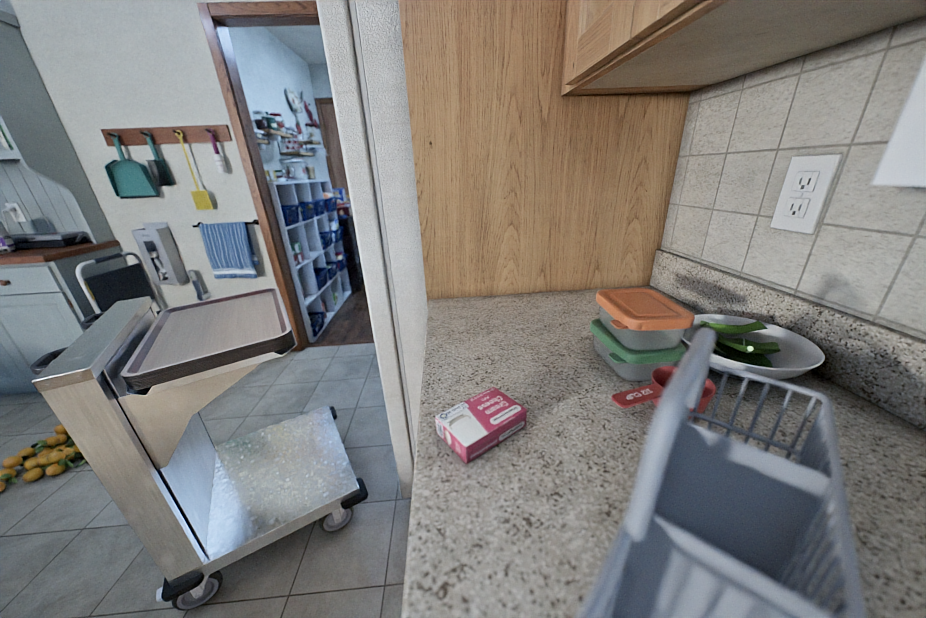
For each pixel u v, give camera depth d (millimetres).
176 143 1954
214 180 2059
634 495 173
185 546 913
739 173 631
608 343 527
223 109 1918
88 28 1738
